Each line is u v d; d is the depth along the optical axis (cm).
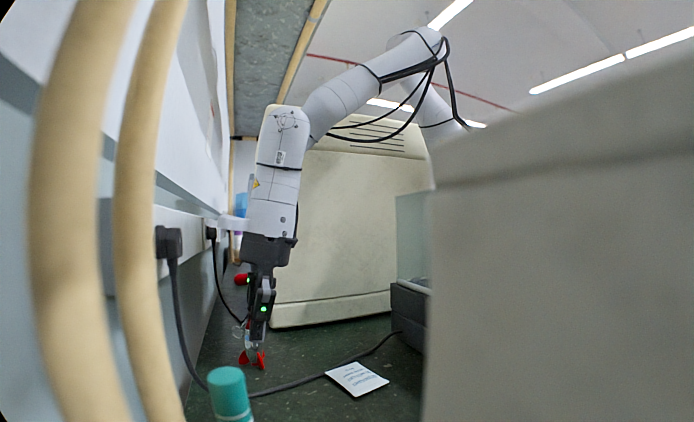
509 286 7.6
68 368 5.8
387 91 337.6
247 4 53.4
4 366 6.2
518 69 257.8
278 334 49.4
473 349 8.8
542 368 6.1
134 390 19.4
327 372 34.3
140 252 13.7
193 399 25.7
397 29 208.7
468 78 292.3
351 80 39.2
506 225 7.8
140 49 13.3
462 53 240.7
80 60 6.3
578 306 5.5
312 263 52.7
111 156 19.9
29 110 8.7
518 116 7.1
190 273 58.0
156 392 13.0
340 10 182.9
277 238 35.9
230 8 51.0
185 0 15.0
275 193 36.0
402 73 40.6
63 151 6.3
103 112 7.9
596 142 5.0
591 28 154.2
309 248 52.6
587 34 158.2
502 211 7.9
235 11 53.5
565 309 5.8
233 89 98.7
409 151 63.1
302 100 357.2
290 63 81.5
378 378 31.9
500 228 8.0
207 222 64.7
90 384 6.3
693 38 125.0
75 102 6.5
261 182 36.2
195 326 56.2
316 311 52.5
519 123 7.1
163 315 34.0
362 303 56.6
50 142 5.9
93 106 7.2
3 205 7.6
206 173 90.0
